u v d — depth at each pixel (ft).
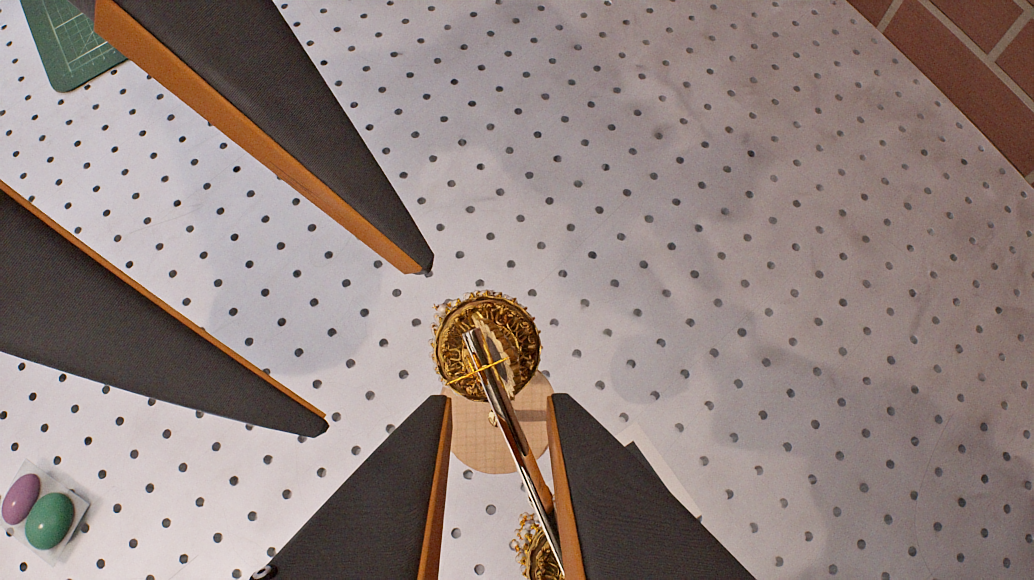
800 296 1.537
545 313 1.520
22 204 0.378
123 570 1.304
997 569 1.302
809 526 1.347
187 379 0.428
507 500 1.370
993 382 1.458
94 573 1.300
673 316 1.518
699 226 1.610
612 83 1.756
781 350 1.489
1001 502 1.355
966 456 1.395
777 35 1.836
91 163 1.667
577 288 1.542
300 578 0.338
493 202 1.623
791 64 1.789
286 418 0.466
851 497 1.367
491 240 1.586
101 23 0.435
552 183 1.643
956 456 1.396
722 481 1.383
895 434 1.416
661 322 1.513
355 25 1.828
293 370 1.468
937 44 1.946
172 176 1.650
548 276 1.553
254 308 1.521
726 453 1.405
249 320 1.510
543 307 1.525
